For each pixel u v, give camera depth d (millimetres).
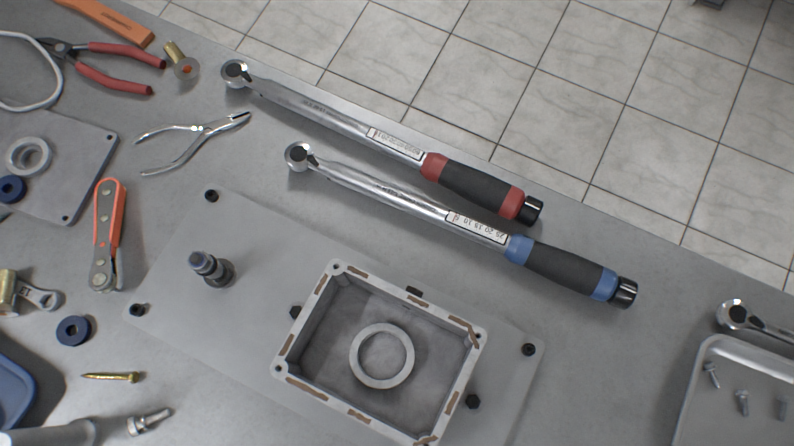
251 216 559
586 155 1574
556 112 1615
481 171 558
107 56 636
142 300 535
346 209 577
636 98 1625
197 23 1722
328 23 1716
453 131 1601
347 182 560
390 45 1689
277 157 596
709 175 1551
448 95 1636
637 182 1547
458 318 466
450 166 556
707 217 1514
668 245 561
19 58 636
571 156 1573
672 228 1506
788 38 1679
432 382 501
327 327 517
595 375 525
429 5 1731
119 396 525
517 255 531
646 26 1698
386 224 572
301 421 516
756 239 1494
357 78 1657
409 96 1637
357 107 612
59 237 572
